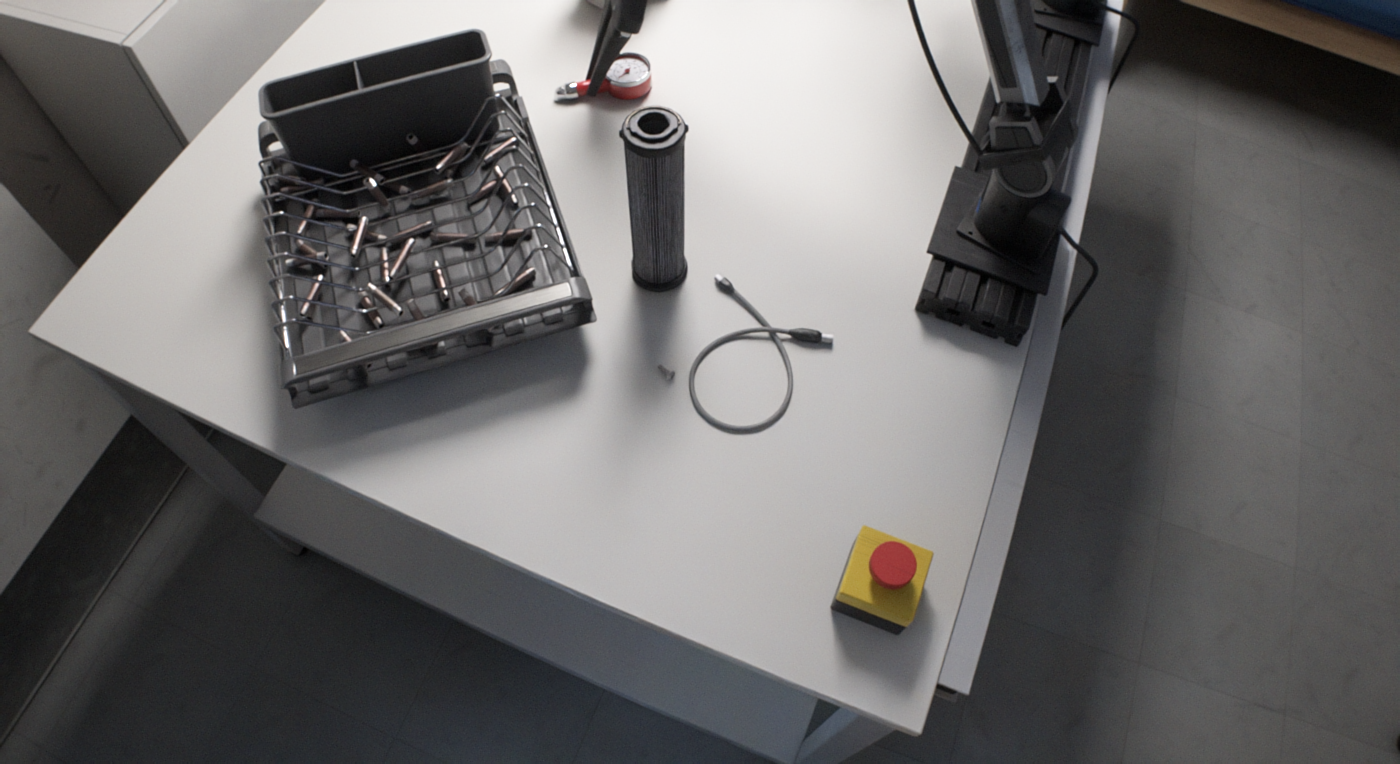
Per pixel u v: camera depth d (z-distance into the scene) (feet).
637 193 2.750
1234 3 6.226
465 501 2.768
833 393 2.964
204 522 5.450
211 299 3.142
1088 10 3.723
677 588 2.639
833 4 3.961
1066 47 3.661
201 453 4.094
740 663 2.550
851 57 3.780
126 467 5.047
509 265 3.037
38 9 3.497
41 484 4.454
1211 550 5.390
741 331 3.051
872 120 3.589
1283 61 7.772
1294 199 6.887
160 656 5.025
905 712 2.461
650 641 4.385
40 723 4.803
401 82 2.946
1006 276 3.020
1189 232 6.675
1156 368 6.054
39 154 4.249
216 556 5.342
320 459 2.833
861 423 2.910
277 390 2.957
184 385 2.964
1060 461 5.699
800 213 3.339
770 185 3.406
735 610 2.608
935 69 2.576
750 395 2.958
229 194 3.391
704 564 2.676
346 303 2.948
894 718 2.453
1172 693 4.953
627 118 2.606
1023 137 2.610
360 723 4.874
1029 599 5.249
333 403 2.934
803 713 4.215
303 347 2.863
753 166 3.454
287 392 2.953
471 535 2.714
